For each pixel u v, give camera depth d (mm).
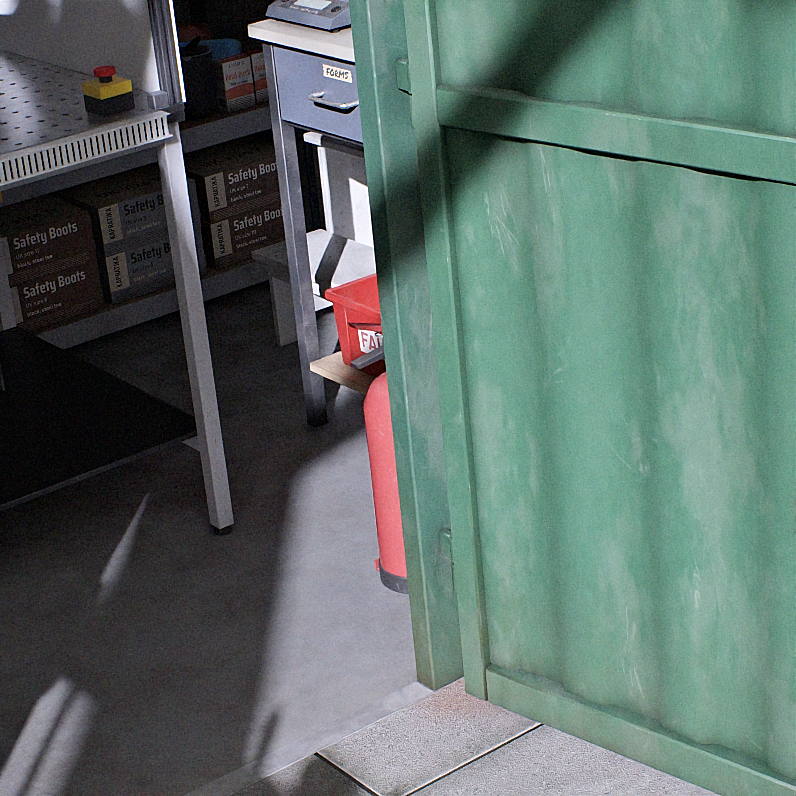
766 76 2520
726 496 2838
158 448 3895
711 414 2803
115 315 4994
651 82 2648
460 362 3079
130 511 4150
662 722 3082
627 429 2924
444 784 3152
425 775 3179
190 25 5269
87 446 3918
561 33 2724
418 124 2948
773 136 2528
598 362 2915
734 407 2769
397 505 3384
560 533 3080
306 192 5318
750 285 2674
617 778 3123
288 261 4324
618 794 3084
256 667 3528
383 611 3670
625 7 2651
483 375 3071
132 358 4938
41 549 4027
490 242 2978
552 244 2875
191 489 4220
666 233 2723
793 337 2639
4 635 3716
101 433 3969
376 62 2963
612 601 3075
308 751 3269
